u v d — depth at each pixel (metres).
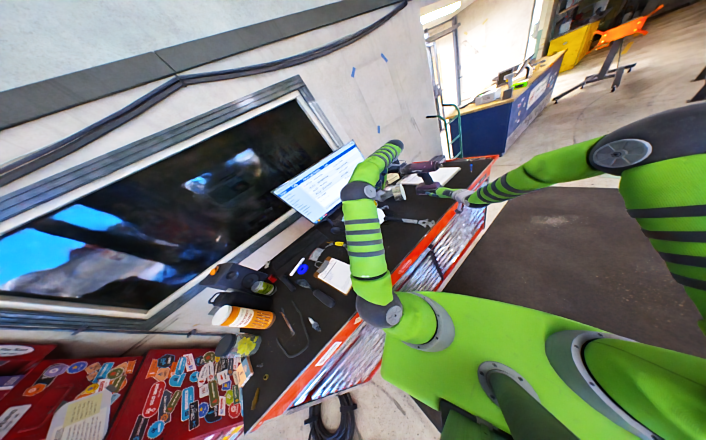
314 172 0.944
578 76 3.156
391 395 0.967
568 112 2.387
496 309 0.409
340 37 1.143
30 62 0.582
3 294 0.739
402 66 1.533
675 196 0.162
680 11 3.422
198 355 1.167
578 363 0.274
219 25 0.805
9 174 0.615
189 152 2.321
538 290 1.038
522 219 1.442
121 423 0.729
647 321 0.784
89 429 0.675
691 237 0.159
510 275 1.164
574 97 2.632
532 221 1.390
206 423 0.891
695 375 0.204
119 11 0.646
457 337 0.400
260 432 1.099
